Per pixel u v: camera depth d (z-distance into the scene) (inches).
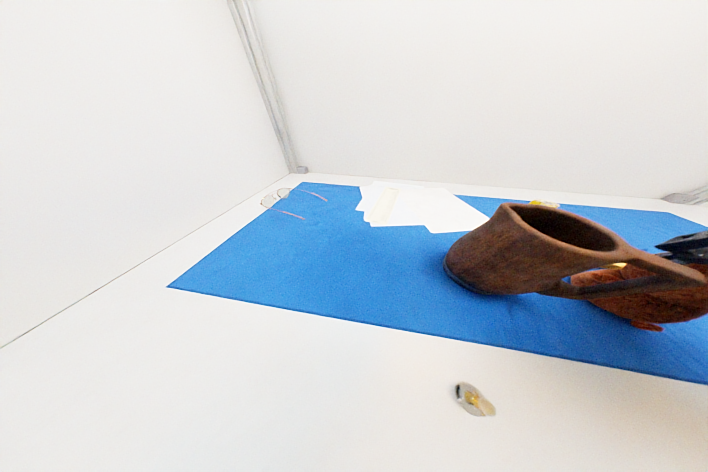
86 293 9.54
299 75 17.81
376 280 10.87
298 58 16.68
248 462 5.23
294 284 10.48
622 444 5.68
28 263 7.71
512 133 19.13
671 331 8.69
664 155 18.56
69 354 7.35
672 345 8.16
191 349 7.60
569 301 9.96
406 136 21.28
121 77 9.21
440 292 10.25
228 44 14.35
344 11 13.77
